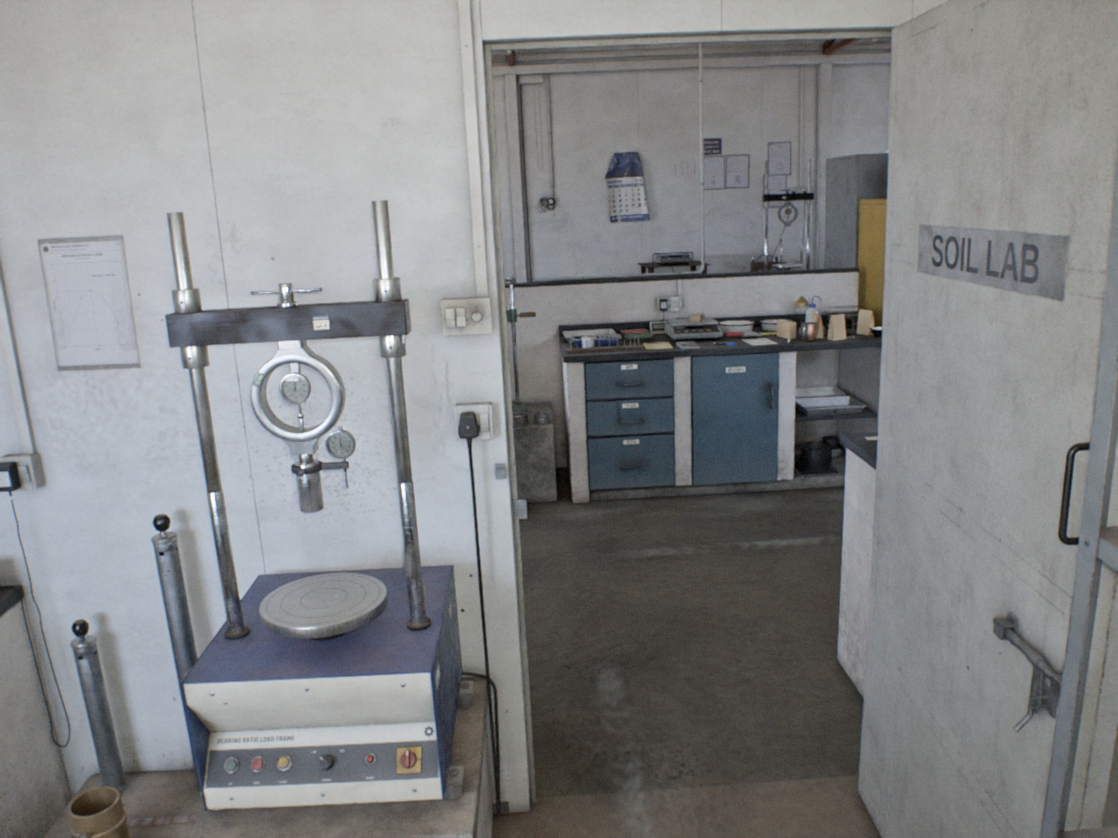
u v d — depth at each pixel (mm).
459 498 2206
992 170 1524
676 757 2651
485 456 2182
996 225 1521
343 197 2018
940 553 1826
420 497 2202
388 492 2196
